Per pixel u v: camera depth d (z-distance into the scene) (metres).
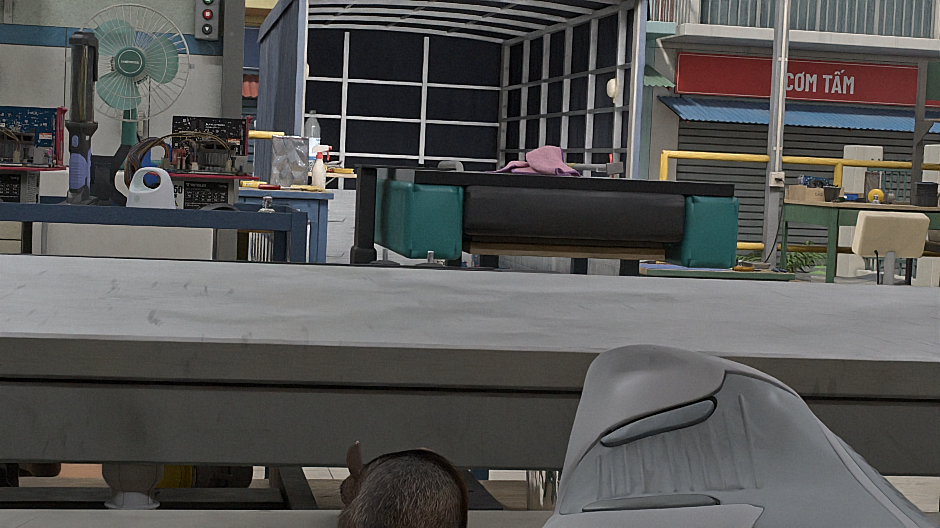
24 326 0.567
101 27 4.422
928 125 7.939
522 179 2.288
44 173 4.221
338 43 11.140
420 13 9.897
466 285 0.854
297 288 0.785
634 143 8.073
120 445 0.557
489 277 0.923
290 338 0.567
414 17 10.426
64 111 3.148
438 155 11.345
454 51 11.301
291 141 7.421
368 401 0.569
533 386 0.576
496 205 2.275
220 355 0.558
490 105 11.380
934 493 4.621
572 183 2.302
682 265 2.353
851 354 0.597
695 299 0.828
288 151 7.422
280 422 0.565
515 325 0.650
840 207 8.060
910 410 0.600
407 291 0.796
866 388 0.595
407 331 0.608
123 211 2.889
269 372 0.561
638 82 8.055
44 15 4.704
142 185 2.972
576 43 9.459
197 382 0.569
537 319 0.680
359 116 11.159
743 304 0.809
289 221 2.947
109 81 4.443
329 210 11.160
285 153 7.421
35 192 3.096
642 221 2.316
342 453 0.569
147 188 2.971
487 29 10.570
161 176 2.924
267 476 3.469
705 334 0.648
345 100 11.130
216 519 0.434
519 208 2.280
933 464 0.603
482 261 2.358
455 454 0.575
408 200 2.259
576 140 9.402
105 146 4.763
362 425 0.569
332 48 11.141
